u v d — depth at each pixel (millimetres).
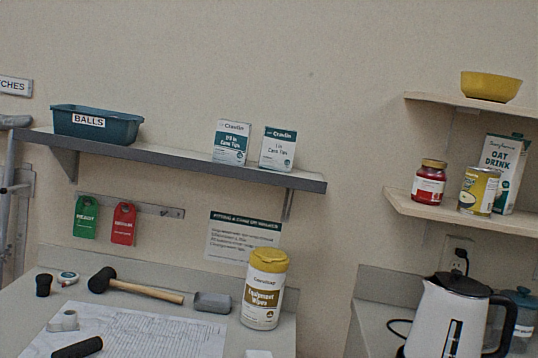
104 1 1321
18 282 1333
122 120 1212
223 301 1404
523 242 1356
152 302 1345
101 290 1334
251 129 1271
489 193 1125
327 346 1452
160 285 1438
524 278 1374
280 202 1385
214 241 1418
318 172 1362
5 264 1479
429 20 1271
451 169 1335
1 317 1151
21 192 1426
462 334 982
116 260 1434
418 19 1273
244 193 1388
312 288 1424
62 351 1007
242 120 1351
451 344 986
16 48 1360
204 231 1416
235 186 1386
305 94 1326
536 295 1380
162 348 1137
